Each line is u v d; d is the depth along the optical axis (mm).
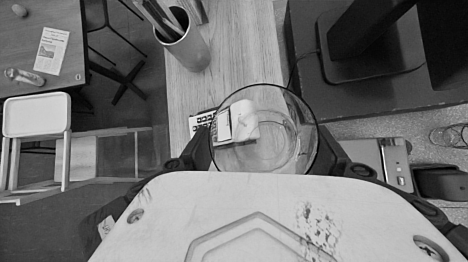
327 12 500
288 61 646
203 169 123
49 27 1163
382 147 445
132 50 1926
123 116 1880
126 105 1883
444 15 300
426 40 380
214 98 450
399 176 433
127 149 1835
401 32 458
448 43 299
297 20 542
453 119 533
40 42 1160
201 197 60
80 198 1904
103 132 1286
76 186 1099
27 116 1133
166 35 350
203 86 460
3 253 2034
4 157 1124
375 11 346
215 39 464
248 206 55
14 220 2049
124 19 1982
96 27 1463
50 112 1101
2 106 2241
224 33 460
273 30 433
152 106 1814
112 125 1900
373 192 57
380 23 349
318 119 505
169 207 58
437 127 538
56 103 1097
